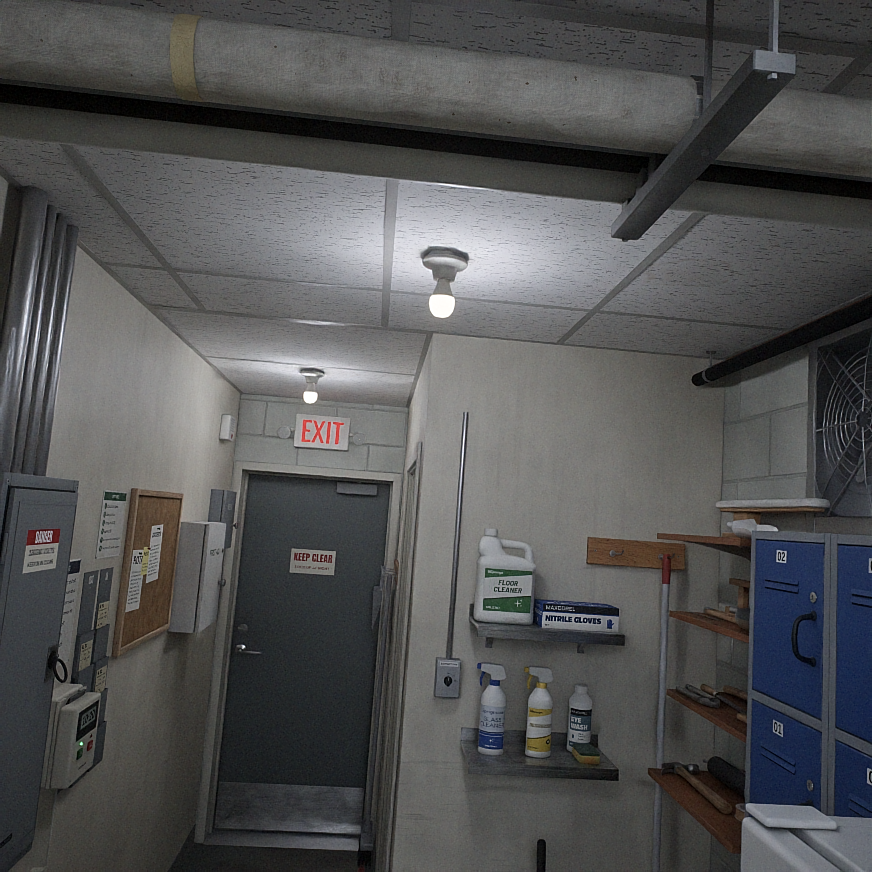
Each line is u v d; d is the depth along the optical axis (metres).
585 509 2.538
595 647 2.491
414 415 3.533
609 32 0.959
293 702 4.259
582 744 2.359
